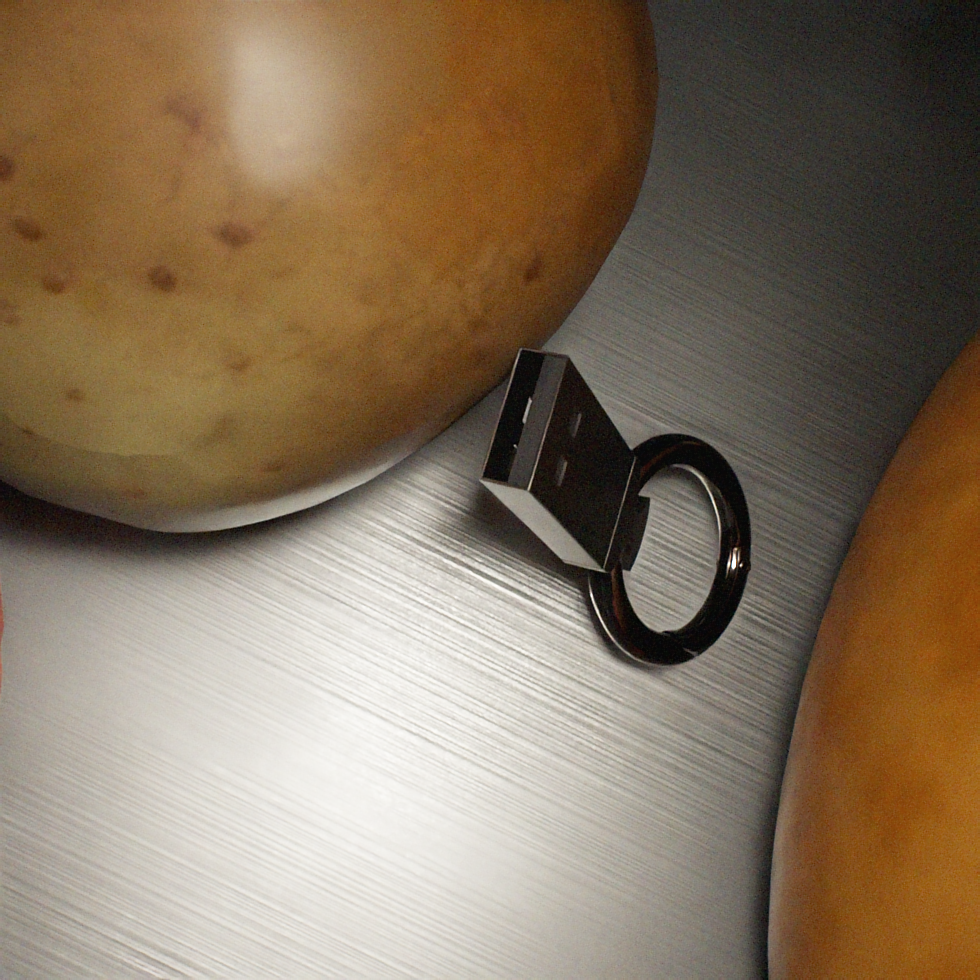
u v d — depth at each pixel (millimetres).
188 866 149
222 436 111
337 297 105
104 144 99
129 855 148
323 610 158
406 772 155
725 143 181
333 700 156
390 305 107
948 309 180
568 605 162
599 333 171
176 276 102
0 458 116
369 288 106
